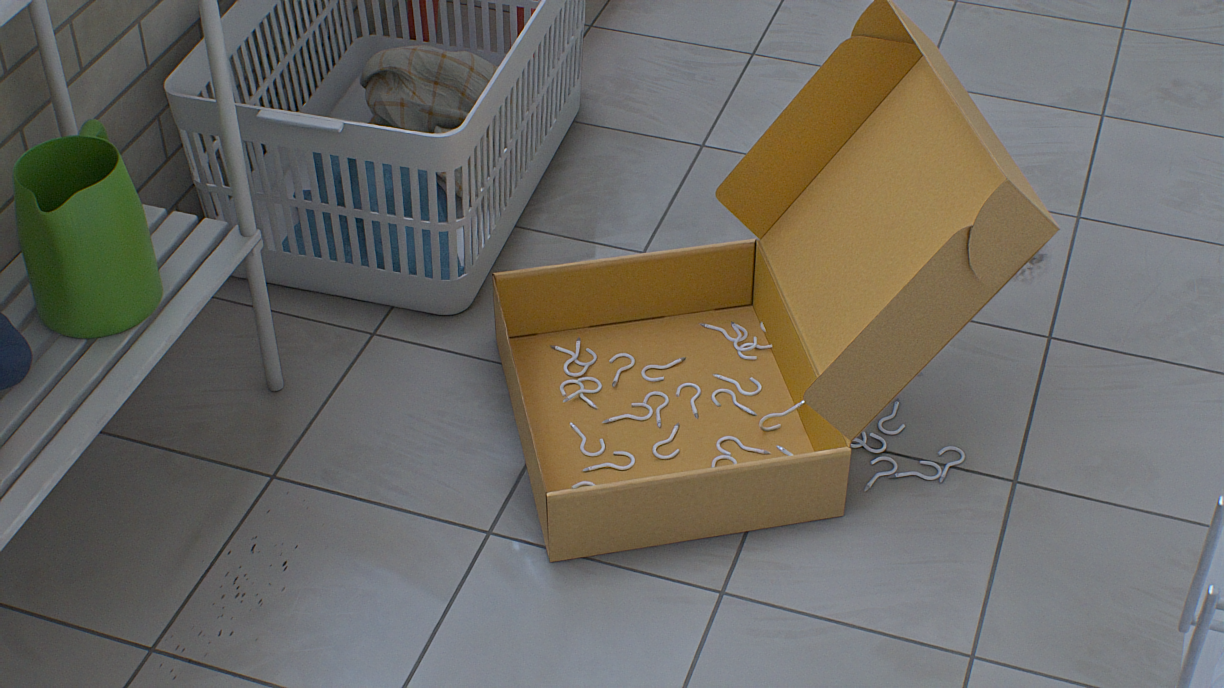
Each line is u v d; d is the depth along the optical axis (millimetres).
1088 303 2046
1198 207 2193
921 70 1851
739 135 2323
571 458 1848
